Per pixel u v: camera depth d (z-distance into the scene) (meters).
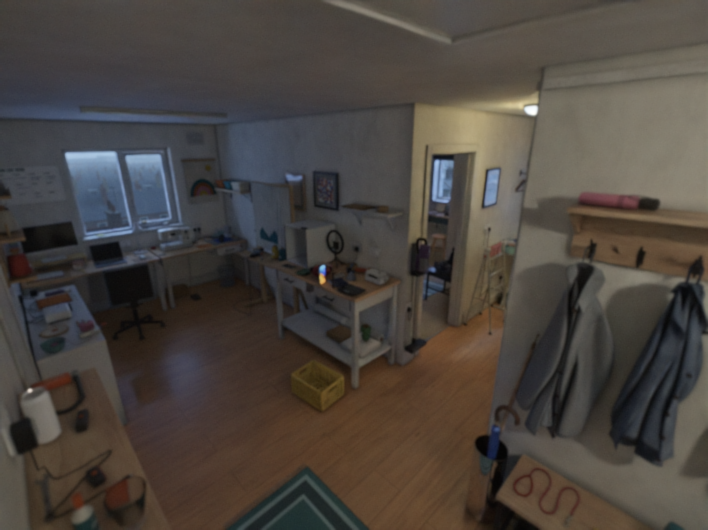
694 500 1.438
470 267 4.080
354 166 3.340
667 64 1.191
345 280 3.234
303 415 2.850
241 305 4.815
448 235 5.038
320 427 2.727
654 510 1.552
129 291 3.778
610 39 1.078
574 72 1.400
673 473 1.469
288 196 3.851
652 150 1.286
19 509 0.787
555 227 1.578
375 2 0.779
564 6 0.813
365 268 3.403
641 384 1.348
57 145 4.019
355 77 1.649
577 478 1.769
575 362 1.573
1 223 2.314
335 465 2.403
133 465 0.992
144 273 3.817
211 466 2.407
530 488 1.741
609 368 1.485
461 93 2.232
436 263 4.669
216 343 3.899
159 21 0.876
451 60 1.330
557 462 1.826
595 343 1.503
